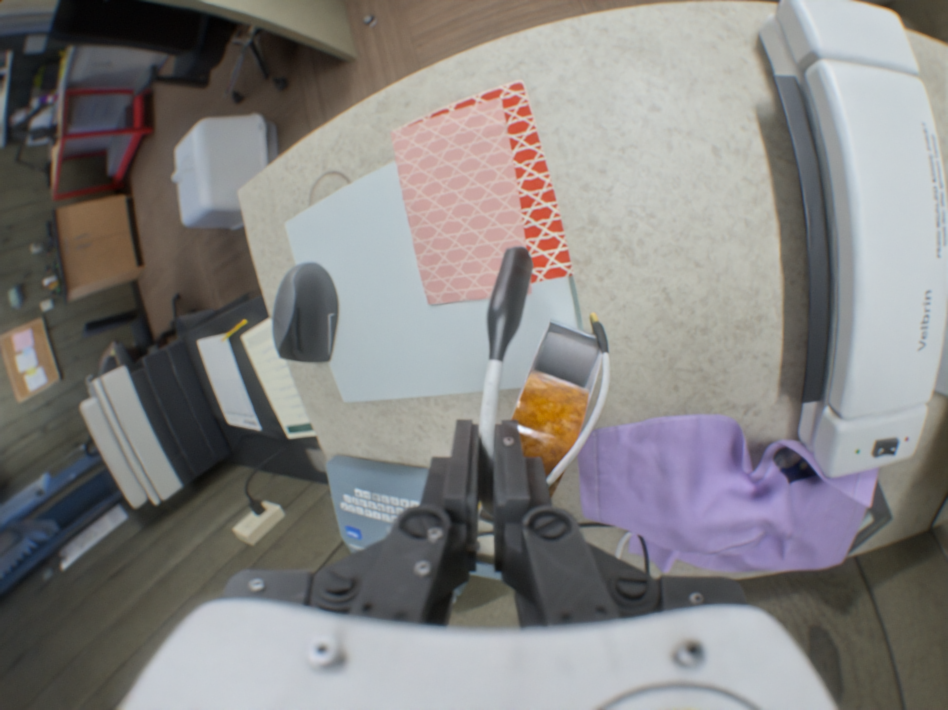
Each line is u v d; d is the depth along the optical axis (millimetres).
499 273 113
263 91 1207
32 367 1309
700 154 192
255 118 1118
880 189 94
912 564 153
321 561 538
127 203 2008
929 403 151
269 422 791
